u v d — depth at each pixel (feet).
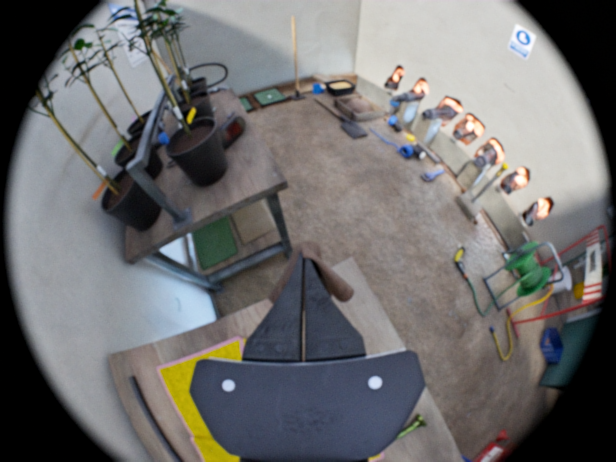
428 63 4.779
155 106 1.373
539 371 1.604
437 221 4.225
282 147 5.464
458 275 3.555
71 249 0.734
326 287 0.719
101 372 0.527
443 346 2.859
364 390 0.187
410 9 3.464
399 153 5.346
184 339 0.816
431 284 3.521
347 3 4.809
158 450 0.356
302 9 4.752
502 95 2.956
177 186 1.841
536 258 3.453
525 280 2.370
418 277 3.615
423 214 4.324
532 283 2.176
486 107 3.779
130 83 2.048
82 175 0.991
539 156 2.646
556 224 2.568
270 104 6.934
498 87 2.922
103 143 1.381
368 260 3.841
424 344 2.944
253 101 7.068
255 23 4.741
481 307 3.120
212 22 3.923
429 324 3.128
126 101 1.961
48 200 0.514
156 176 1.926
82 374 0.349
